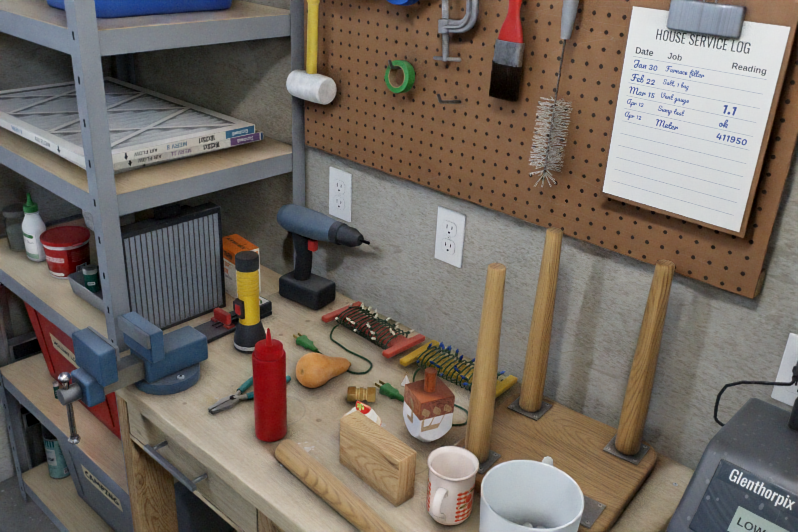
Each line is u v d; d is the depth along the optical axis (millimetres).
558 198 1328
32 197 2253
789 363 1161
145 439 1541
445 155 1474
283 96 1800
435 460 1184
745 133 1054
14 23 1484
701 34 1056
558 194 1326
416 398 1287
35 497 2317
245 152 1742
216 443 1323
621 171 1197
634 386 1248
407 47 1463
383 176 1649
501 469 1055
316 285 1758
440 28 1344
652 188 1170
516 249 1460
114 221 1485
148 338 1371
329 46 1605
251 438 1339
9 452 2464
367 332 1644
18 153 1663
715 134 1082
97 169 1425
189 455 1422
